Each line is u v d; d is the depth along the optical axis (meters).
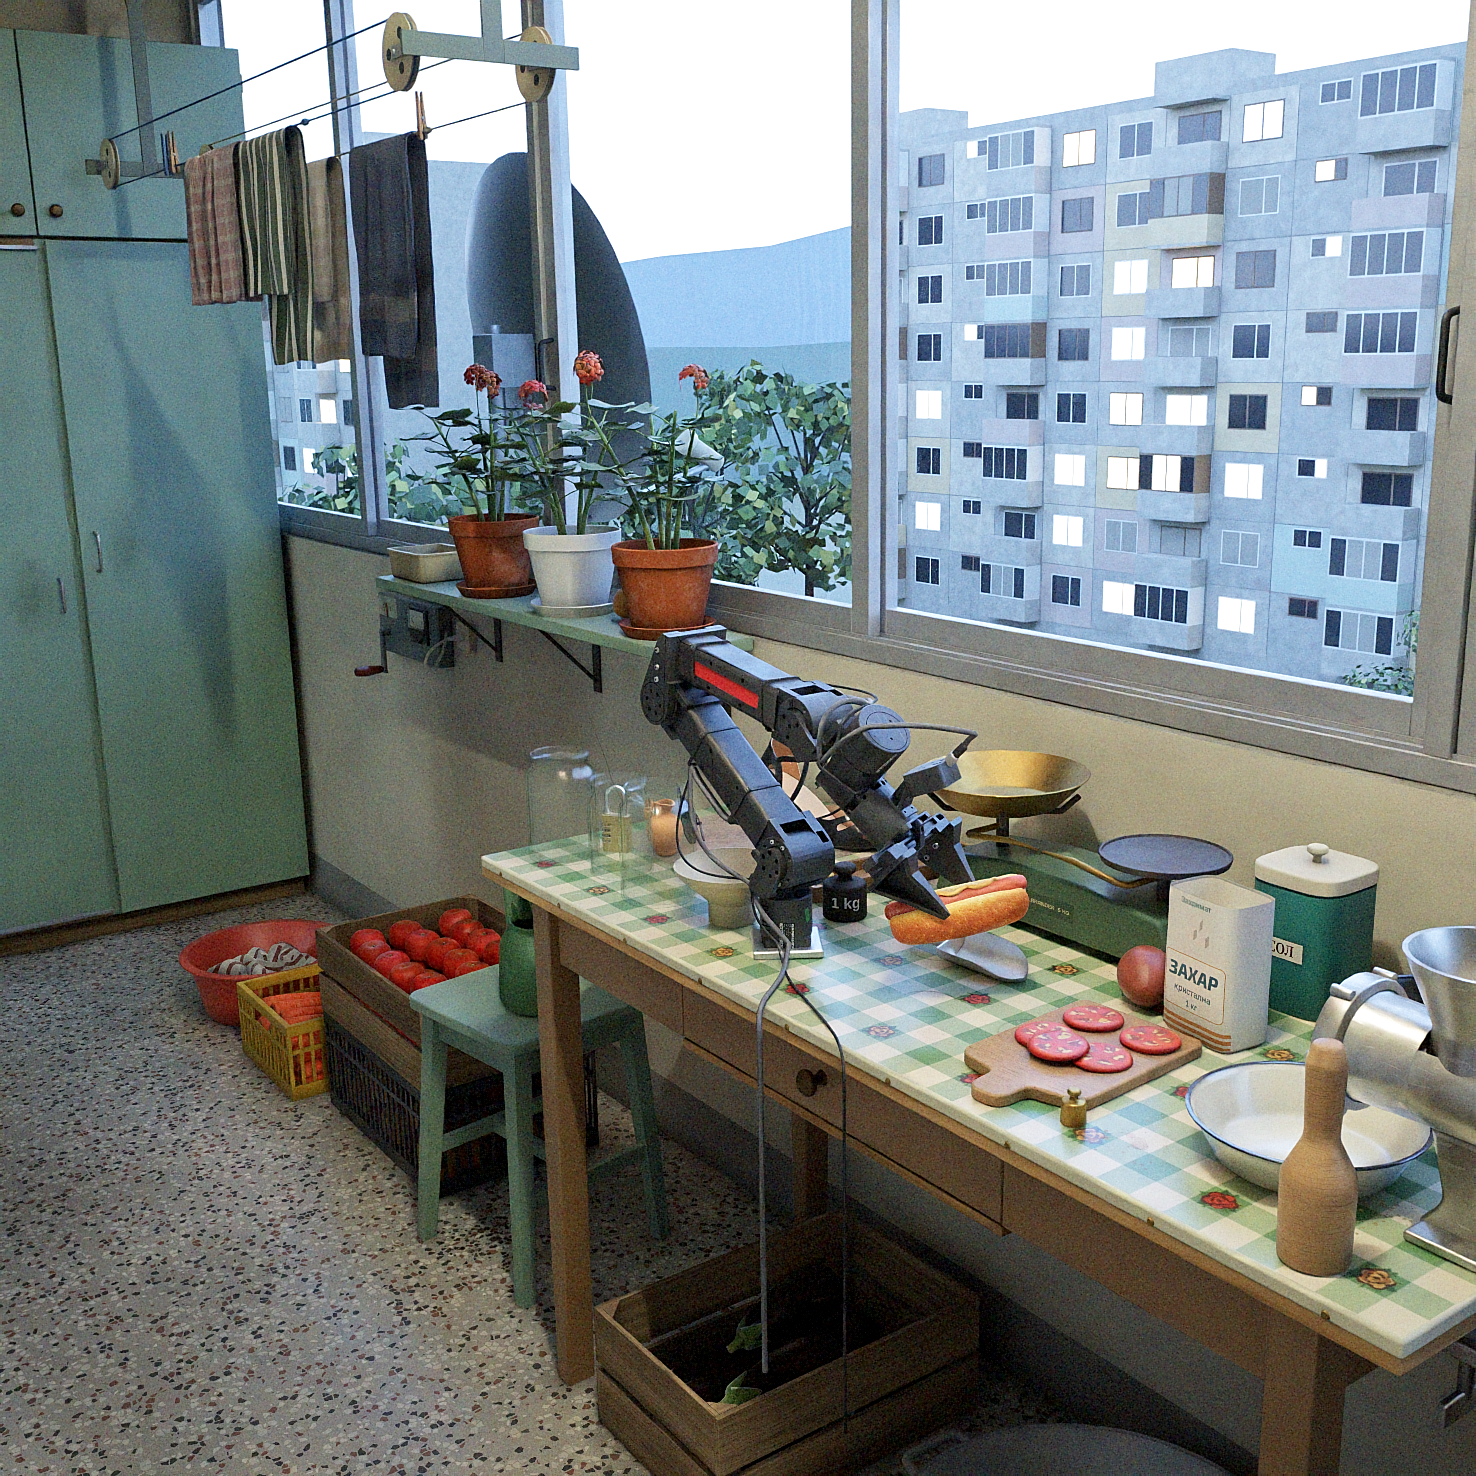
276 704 4.288
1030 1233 1.470
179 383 3.992
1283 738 1.800
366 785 4.046
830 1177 2.628
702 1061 2.905
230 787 4.255
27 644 3.905
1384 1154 1.349
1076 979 1.743
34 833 3.995
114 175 3.208
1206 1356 2.010
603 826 2.215
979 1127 1.435
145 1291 2.575
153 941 4.132
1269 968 1.550
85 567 3.941
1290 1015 1.636
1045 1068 1.499
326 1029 3.173
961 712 2.199
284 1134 3.089
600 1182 2.887
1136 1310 2.099
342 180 2.840
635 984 2.006
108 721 4.040
